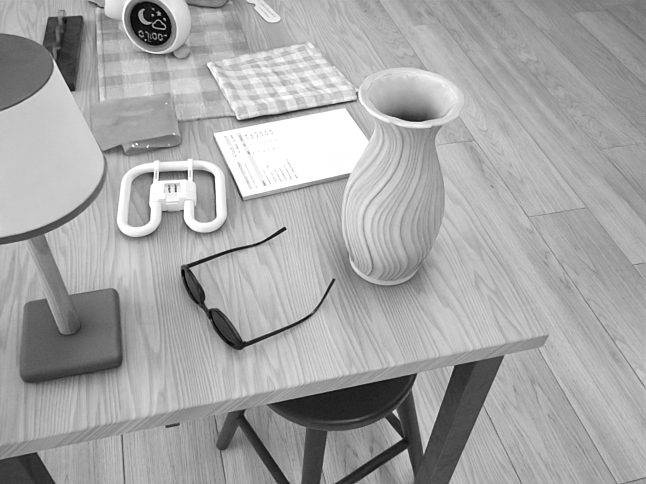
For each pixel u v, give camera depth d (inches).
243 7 49.52
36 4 48.36
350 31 47.68
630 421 59.40
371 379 28.02
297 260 31.63
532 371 62.67
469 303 30.24
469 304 30.20
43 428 24.96
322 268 31.34
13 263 30.67
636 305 69.06
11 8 47.76
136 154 36.70
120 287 29.95
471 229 33.70
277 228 33.10
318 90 41.27
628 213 79.23
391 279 30.33
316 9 49.83
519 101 95.29
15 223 19.06
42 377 25.93
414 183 26.25
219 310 27.68
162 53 42.40
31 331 26.91
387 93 26.24
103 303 28.09
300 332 28.65
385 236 27.60
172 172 35.76
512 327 29.38
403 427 47.58
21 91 17.84
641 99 97.17
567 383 61.92
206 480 53.77
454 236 33.28
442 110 25.64
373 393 40.14
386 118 23.85
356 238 28.57
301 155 36.82
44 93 18.21
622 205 80.21
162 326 28.54
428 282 31.03
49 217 19.56
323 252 32.08
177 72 42.50
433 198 27.09
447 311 29.85
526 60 103.62
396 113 26.78
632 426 59.05
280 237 32.66
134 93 40.60
